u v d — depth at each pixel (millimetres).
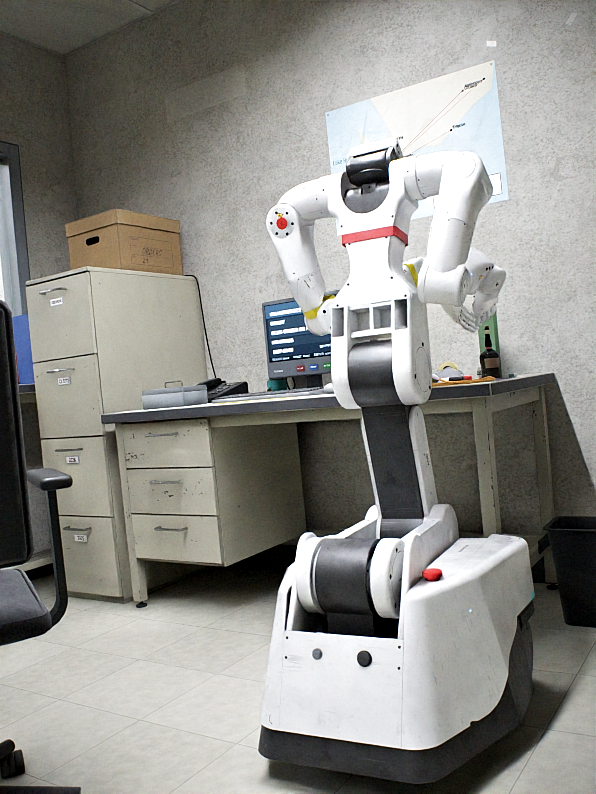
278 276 3109
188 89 3301
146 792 1452
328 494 3052
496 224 2592
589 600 2103
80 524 2914
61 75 3704
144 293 3047
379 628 1459
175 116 3353
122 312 2935
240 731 1686
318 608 1483
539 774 1379
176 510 2621
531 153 2507
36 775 1553
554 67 2442
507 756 1458
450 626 1405
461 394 1978
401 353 1616
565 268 2475
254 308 3188
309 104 2967
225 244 3249
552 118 2459
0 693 2033
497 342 2276
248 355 3224
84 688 2024
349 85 2864
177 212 3386
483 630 1460
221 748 1611
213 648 2258
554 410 2530
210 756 1579
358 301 1699
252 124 3126
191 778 1493
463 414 2710
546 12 2440
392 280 1662
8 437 1123
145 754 1613
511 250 2570
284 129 3040
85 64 3650
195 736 1680
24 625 1189
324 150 2946
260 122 3103
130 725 1768
